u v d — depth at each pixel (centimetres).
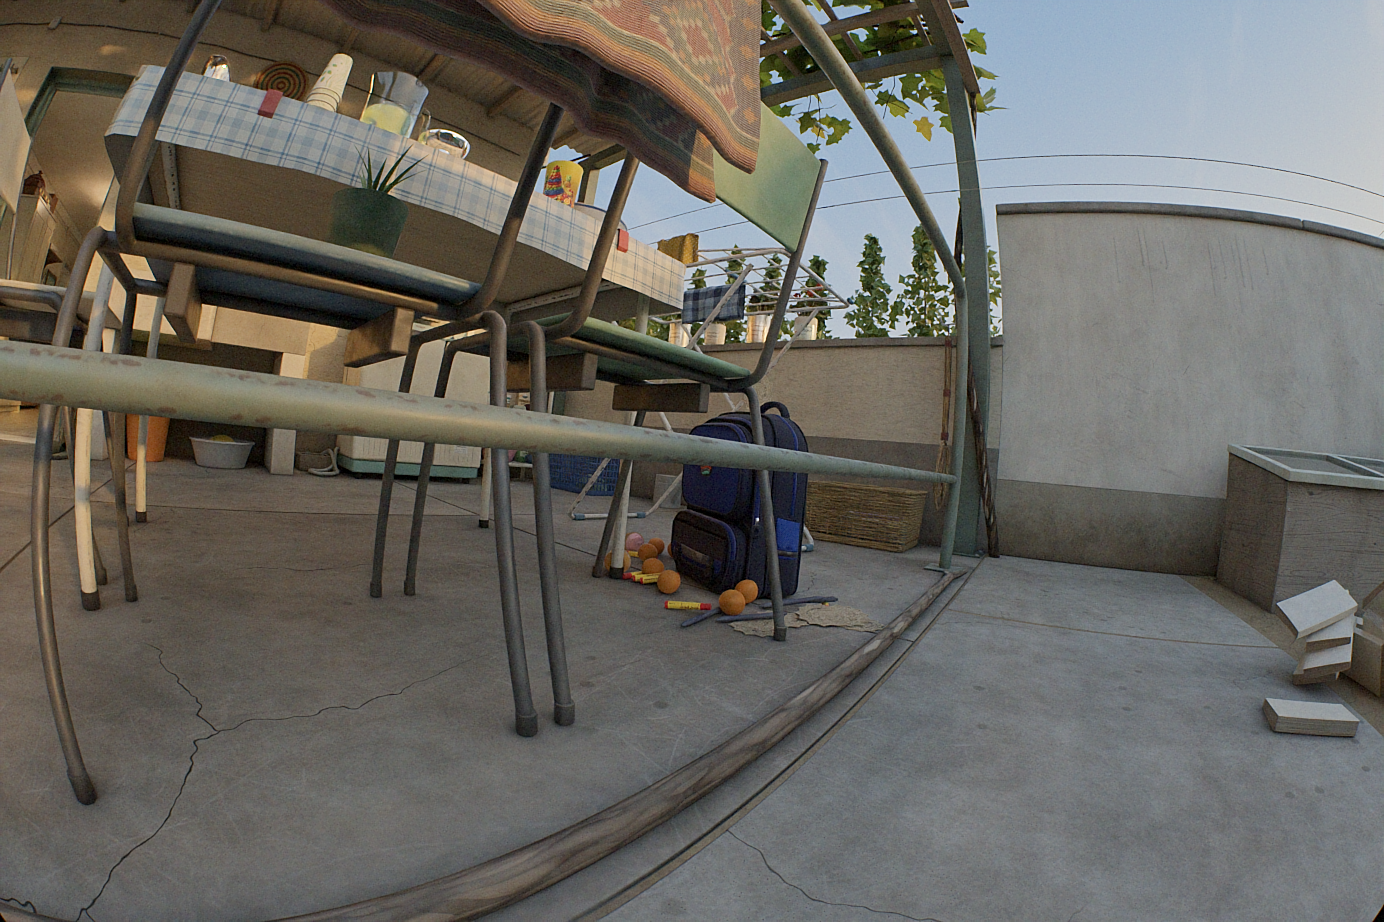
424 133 70.2
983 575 144.2
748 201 68.7
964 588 125.5
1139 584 124.4
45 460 14.6
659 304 124.7
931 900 23.3
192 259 27.8
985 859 26.5
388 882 20.8
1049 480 178.6
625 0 28.7
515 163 331.1
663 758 43.9
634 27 29.0
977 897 22.5
